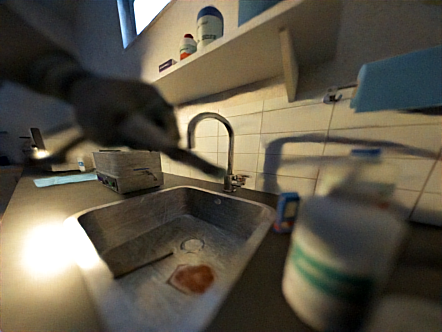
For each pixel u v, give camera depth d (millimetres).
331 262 109
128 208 436
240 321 134
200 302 148
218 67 401
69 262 200
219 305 147
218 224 519
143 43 815
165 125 163
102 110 117
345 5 330
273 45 314
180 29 634
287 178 483
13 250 222
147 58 822
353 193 106
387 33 303
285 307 146
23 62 121
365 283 104
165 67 551
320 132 402
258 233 271
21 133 1316
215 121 614
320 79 384
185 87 535
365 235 95
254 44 311
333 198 120
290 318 136
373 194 102
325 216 109
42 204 400
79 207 383
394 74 229
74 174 846
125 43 952
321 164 104
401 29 292
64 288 163
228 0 484
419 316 85
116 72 1091
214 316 137
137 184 505
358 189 104
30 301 149
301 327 130
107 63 1153
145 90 133
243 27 278
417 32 281
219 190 554
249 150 546
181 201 602
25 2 1213
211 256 382
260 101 483
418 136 302
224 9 499
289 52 298
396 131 319
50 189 542
